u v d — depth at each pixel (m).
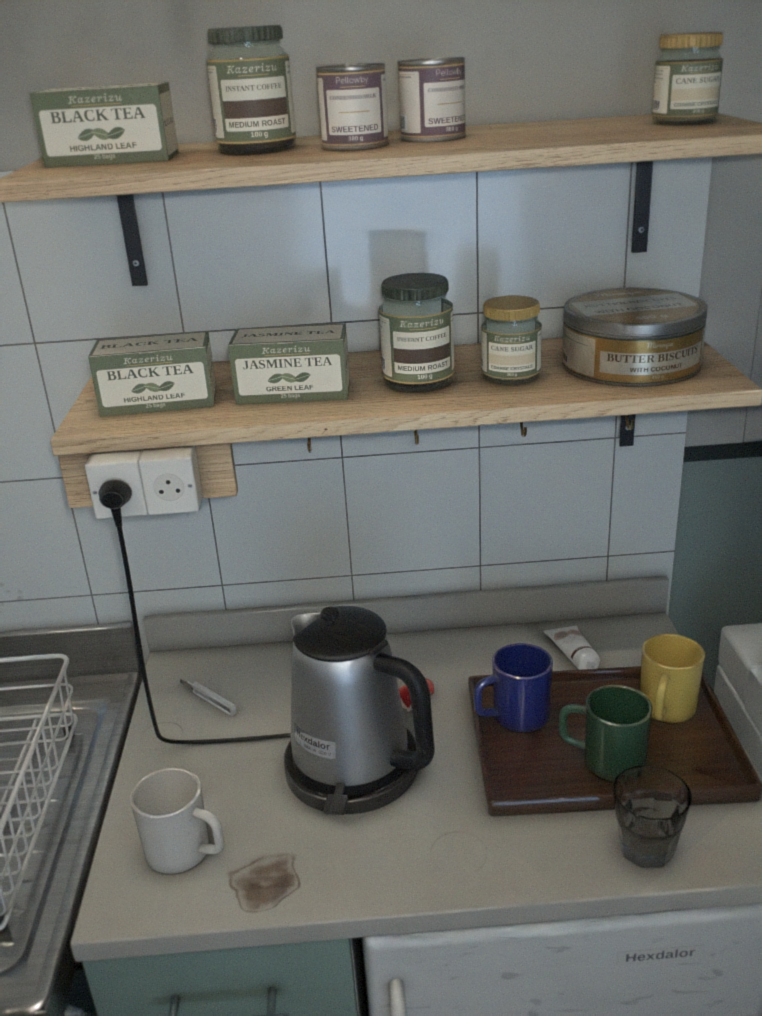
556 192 1.248
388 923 1.048
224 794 1.222
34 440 1.360
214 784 1.239
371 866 1.106
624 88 1.201
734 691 1.397
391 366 1.161
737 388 1.121
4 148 1.191
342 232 1.255
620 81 1.197
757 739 1.320
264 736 1.309
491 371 1.171
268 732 1.324
